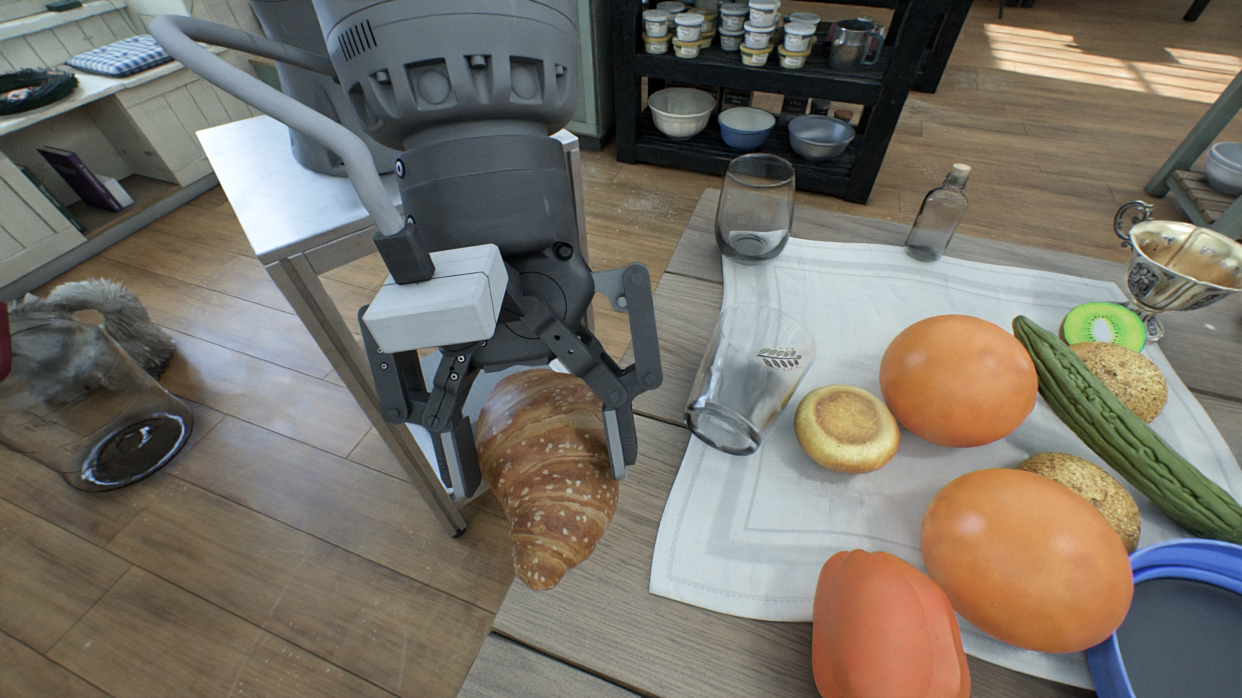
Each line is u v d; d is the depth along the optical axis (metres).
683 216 2.004
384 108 0.190
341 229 0.588
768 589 0.324
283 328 1.593
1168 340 0.471
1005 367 0.335
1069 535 0.263
